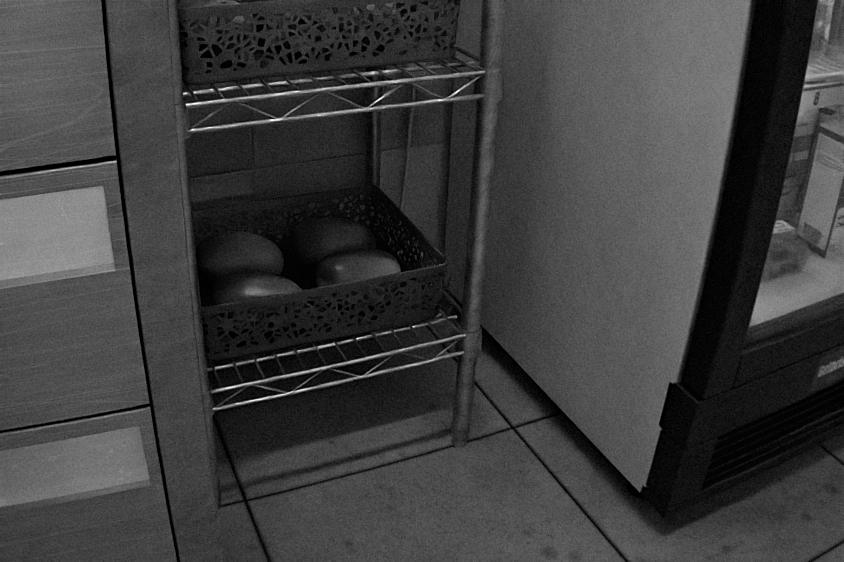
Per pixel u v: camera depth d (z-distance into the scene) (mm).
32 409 568
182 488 646
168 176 543
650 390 919
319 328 1037
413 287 1026
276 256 1118
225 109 1218
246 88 853
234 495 1021
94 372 576
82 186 523
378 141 1271
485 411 1184
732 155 760
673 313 868
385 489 1036
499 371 1275
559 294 1085
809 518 943
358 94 1290
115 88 508
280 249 1229
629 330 947
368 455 1098
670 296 870
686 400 859
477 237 981
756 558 891
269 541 949
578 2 959
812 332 876
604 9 914
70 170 516
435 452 1102
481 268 999
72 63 492
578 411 1071
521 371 1274
